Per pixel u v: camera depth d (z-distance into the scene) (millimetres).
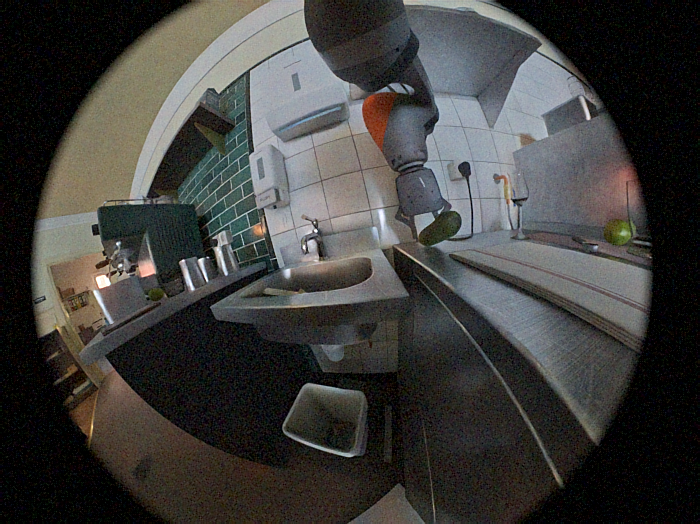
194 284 284
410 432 233
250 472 206
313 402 423
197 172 497
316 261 474
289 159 423
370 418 500
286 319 183
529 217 250
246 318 205
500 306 63
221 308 217
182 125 211
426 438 125
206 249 651
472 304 80
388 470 235
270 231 532
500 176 266
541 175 147
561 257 58
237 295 273
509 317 52
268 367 459
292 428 281
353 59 63
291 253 530
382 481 195
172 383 136
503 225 340
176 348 179
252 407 314
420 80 86
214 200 534
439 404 114
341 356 409
